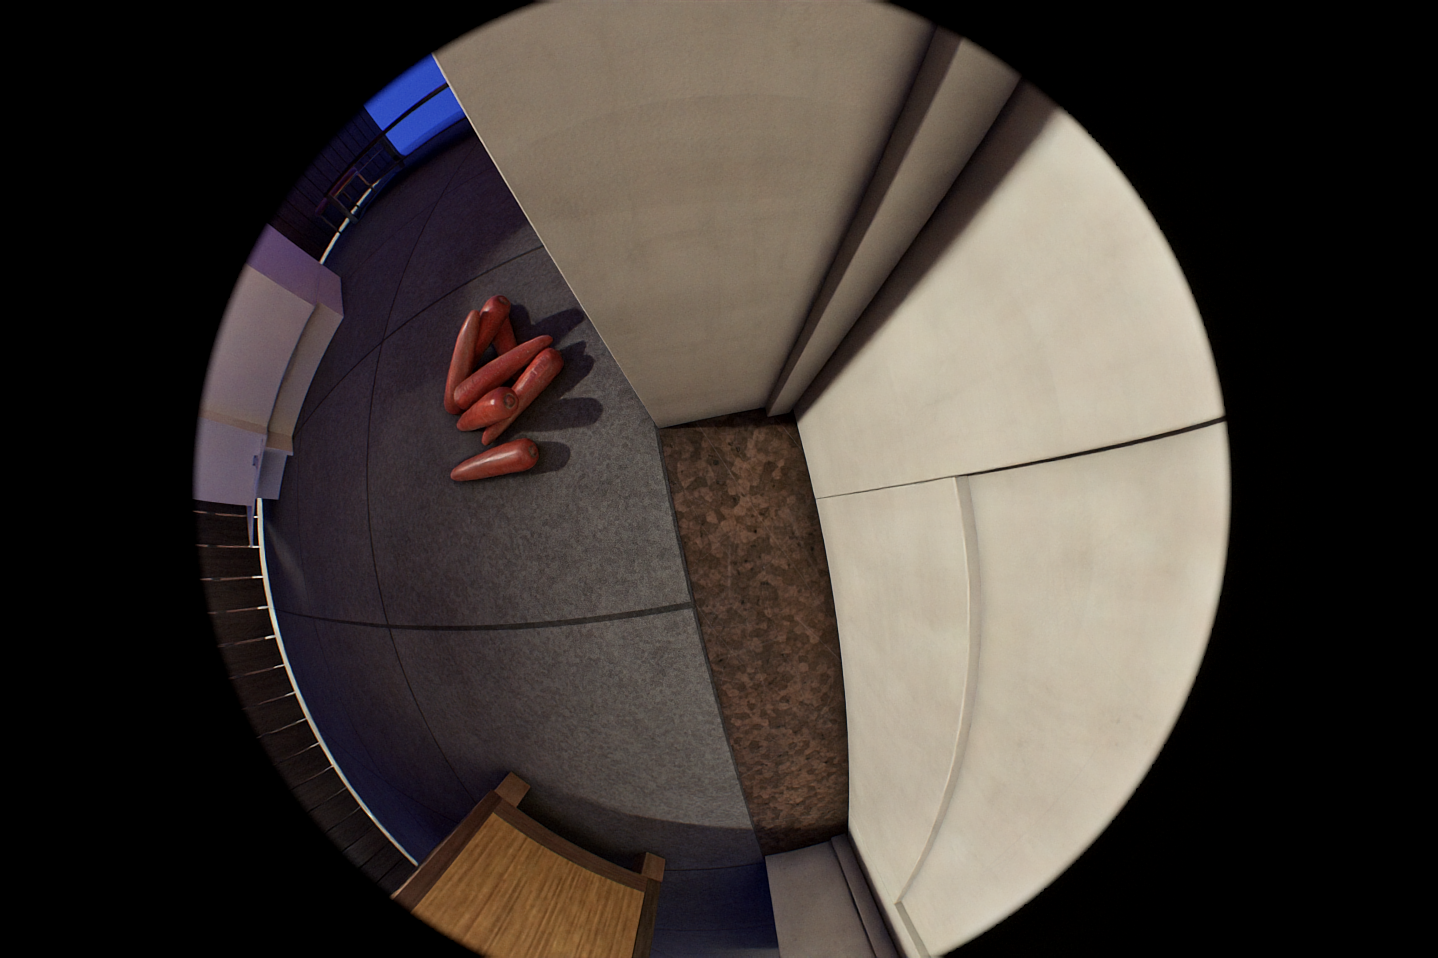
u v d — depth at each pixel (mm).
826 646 352
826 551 348
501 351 354
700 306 157
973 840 63
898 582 195
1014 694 86
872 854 196
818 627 354
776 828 325
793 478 368
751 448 370
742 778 337
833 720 344
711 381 266
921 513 159
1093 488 53
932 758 136
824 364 239
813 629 354
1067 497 66
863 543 247
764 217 97
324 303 308
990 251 61
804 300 164
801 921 134
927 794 129
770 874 265
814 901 175
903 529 182
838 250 120
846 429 237
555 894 139
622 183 70
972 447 109
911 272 110
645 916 157
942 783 116
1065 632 63
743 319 177
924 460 147
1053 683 62
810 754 339
